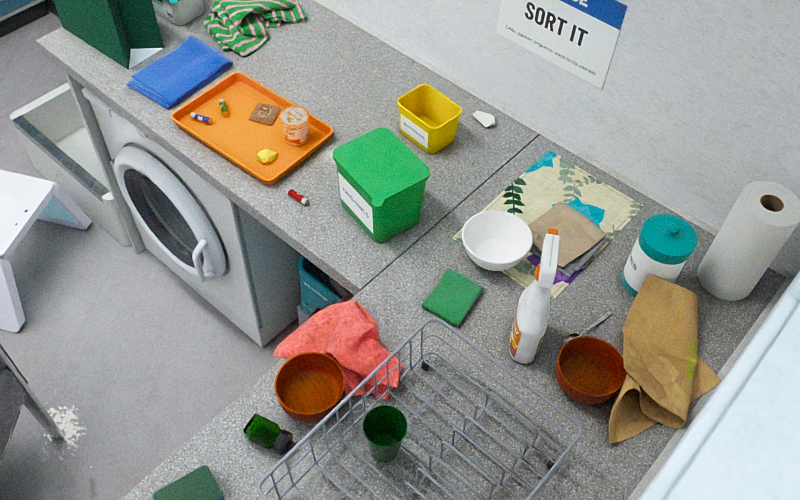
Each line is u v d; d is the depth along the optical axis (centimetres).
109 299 255.8
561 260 156.0
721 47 138.1
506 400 137.4
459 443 132.0
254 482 126.5
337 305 145.7
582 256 156.8
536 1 159.8
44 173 284.2
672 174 162.8
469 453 131.0
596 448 132.5
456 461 130.0
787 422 49.5
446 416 132.5
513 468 125.7
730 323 149.6
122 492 216.4
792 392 50.8
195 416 231.3
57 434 222.5
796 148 139.8
